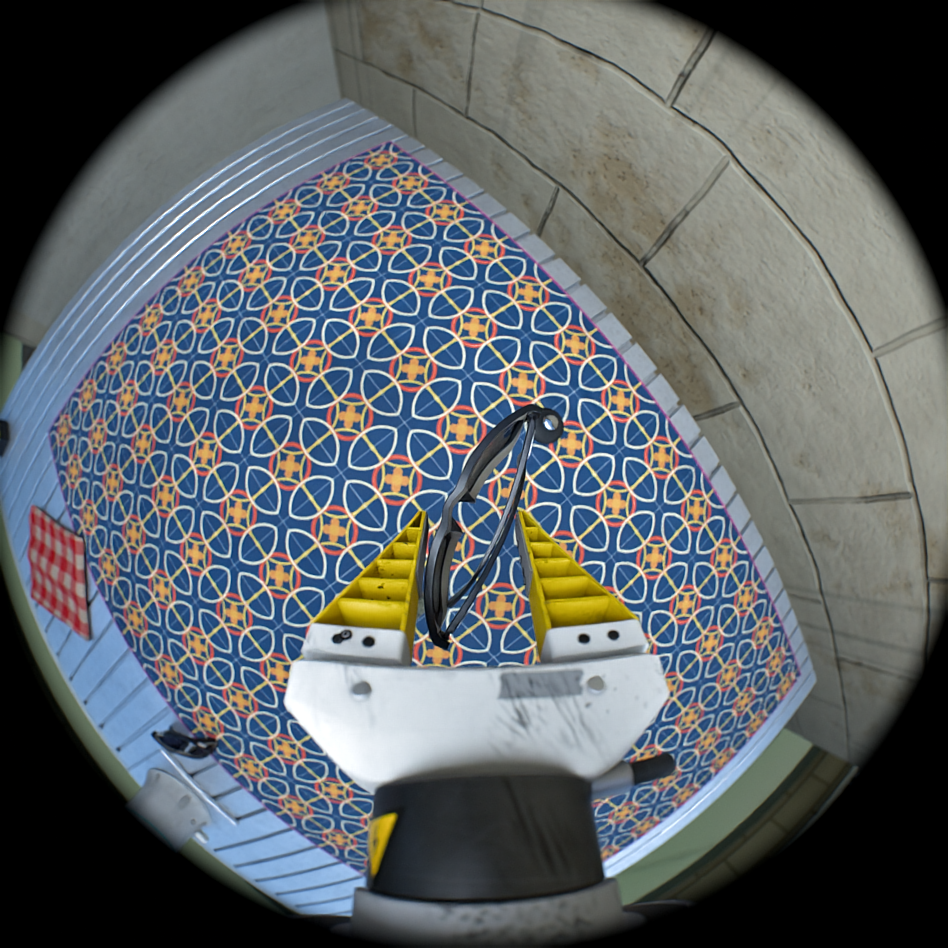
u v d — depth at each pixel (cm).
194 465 40.5
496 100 46.2
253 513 40.8
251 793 34.3
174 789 28.8
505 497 44.4
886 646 33.9
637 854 38.5
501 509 44.2
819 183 18.6
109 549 36.7
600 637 10.9
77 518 36.1
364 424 43.7
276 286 44.5
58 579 32.1
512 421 19.1
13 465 33.6
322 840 34.2
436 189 49.2
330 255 45.9
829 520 43.7
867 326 23.7
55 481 35.9
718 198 32.1
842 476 37.8
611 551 45.0
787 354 38.3
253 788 34.5
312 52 55.6
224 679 37.2
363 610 12.6
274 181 46.9
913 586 26.6
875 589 35.8
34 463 35.1
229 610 38.8
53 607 31.4
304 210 46.5
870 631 38.3
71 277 59.2
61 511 35.6
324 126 49.7
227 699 36.8
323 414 43.3
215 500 40.4
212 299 43.3
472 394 45.5
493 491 44.3
